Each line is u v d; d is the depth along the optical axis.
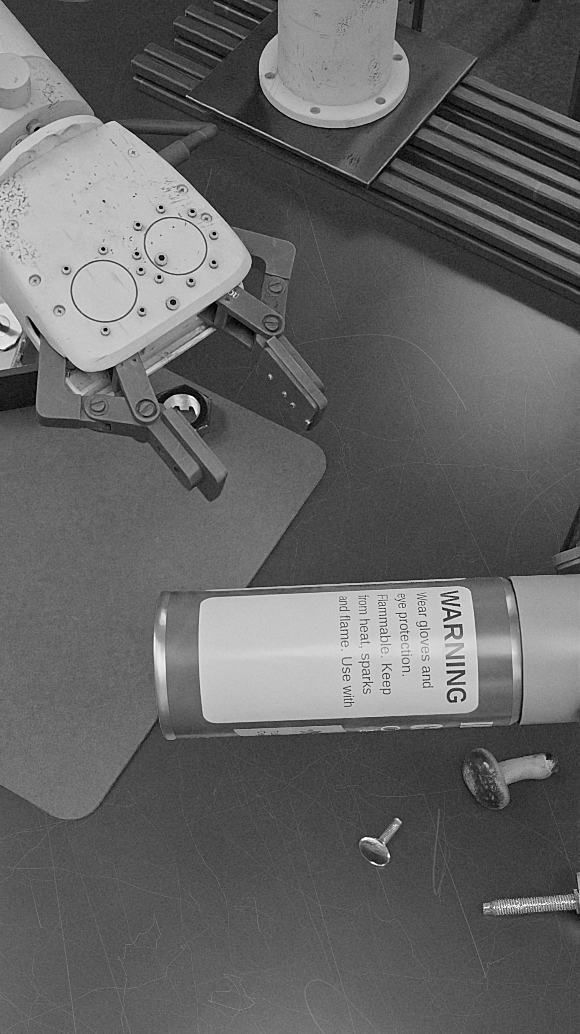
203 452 0.556
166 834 0.780
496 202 1.050
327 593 0.551
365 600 0.544
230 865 0.771
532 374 0.961
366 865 0.772
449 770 0.803
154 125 0.627
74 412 0.562
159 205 0.577
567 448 0.927
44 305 0.559
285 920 0.755
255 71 1.074
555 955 0.746
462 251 1.023
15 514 0.890
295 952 0.746
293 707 0.538
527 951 0.747
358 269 1.012
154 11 1.166
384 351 0.971
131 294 0.565
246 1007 0.730
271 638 0.536
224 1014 0.728
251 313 0.582
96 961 0.742
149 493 0.900
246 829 0.782
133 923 0.753
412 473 0.915
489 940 0.750
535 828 0.785
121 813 0.786
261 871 0.769
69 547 0.877
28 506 0.893
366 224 1.036
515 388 0.954
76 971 0.739
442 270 1.012
